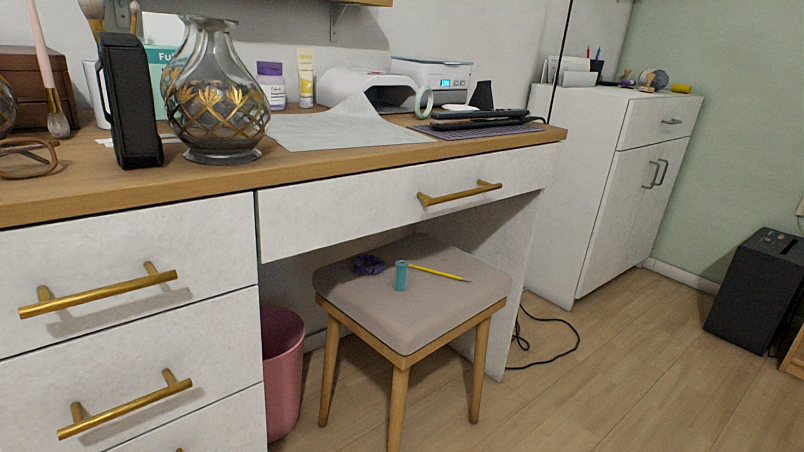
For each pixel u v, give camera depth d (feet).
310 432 3.619
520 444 3.684
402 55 3.992
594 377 4.513
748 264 4.965
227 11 2.933
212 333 1.958
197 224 1.739
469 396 4.129
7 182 1.468
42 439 1.644
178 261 1.742
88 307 1.586
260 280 3.855
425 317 2.675
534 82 5.441
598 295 6.025
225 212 1.797
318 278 3.055
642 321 5.531
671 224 6.541
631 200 5.459
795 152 5.332
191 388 1.988
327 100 3.298
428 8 3.995
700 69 5.885
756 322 5.019
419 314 2.693
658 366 4.757
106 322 1.645
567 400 4.188
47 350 1.548
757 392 4.511
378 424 3.749
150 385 1.852
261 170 1.828
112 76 1.483
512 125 3.223
